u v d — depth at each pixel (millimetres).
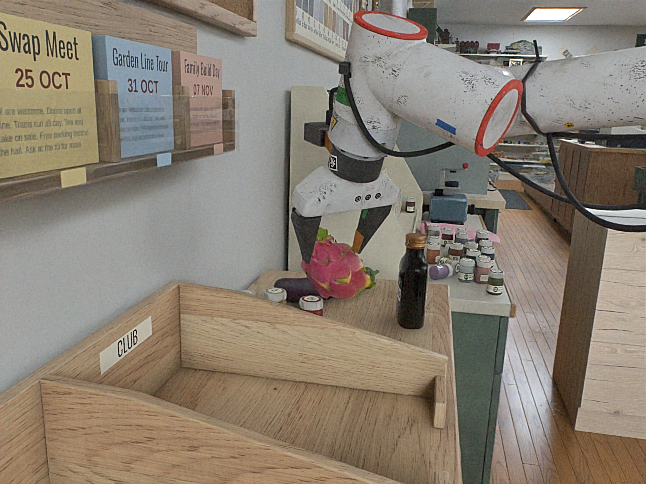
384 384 669
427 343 815
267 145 1143
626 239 2043
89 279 571
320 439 575
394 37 566
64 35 429
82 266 557
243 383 683
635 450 2148
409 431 594
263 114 1100
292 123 1251
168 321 671
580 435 2235
